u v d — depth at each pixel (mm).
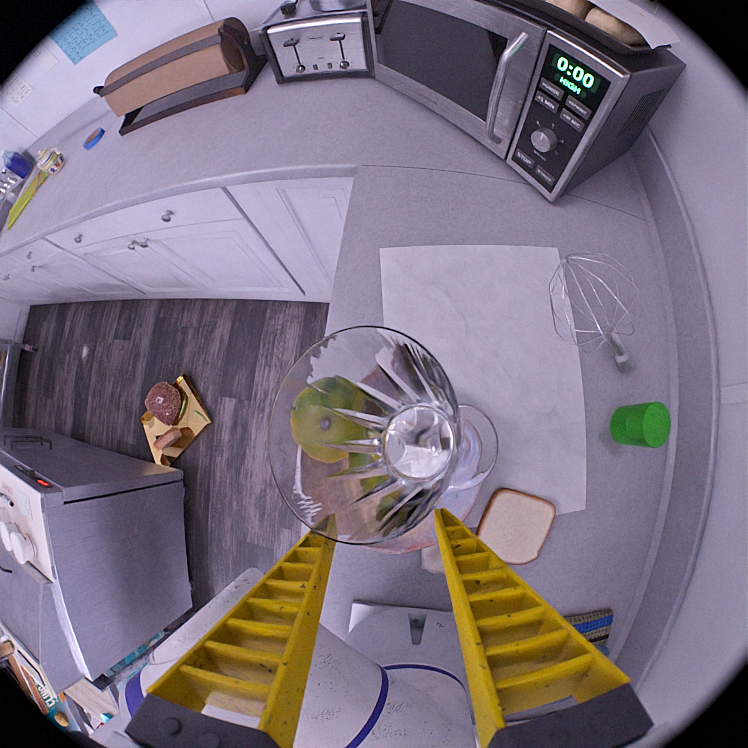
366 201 497
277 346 1441
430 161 500
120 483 887
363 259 482
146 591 904
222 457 1395
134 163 599
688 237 343
